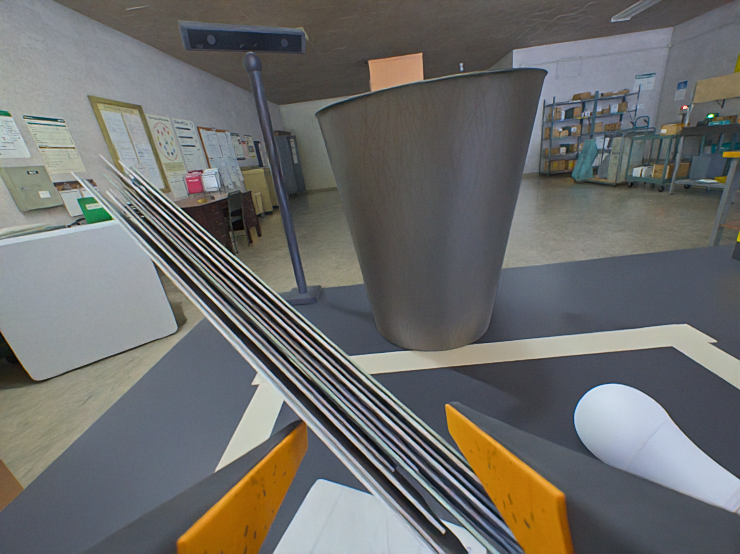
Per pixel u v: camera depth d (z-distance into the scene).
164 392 0.388
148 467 0.289
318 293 0.599
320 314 0.534
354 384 0.096
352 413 0.089
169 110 5.083
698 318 0.399
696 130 4.216
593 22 6.334
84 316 2.058
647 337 0.376
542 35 6.761
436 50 6.867
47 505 0.266
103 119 3.817
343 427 0.089
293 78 7.660
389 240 0.351
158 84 4.887
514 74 0.267
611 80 7.802
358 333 0.463
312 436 0.300
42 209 3.049
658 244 2.938
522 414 0.295
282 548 0.213
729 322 0.385
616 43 7.521
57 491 0.277
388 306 0.398
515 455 0.056
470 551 0.199
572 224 3.879
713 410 0.275
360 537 0.212
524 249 3.245
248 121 8.173
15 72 2.941
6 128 2.821
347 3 4.248
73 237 1.941
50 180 3.066
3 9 2.897
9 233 2.395
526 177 8.551
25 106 2.995
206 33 0.419
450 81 0.265
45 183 3.018
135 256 2.150
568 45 7.550
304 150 11.416
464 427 0.085
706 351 0.343
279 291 2.969
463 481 0.079
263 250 4.501
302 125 11.112
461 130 0.281
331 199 9.146
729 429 0.257
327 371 0.113
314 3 4.134
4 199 2.753
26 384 2.005
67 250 1.938
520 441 0.060
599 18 6.139
